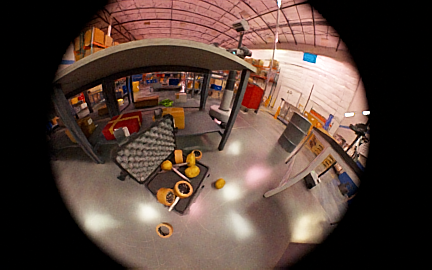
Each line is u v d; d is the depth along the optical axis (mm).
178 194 308
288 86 5019
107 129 340
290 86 4781
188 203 333
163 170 462
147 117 816
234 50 651
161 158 475
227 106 1164
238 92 536
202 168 548
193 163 510
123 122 473
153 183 361
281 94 6161
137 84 3041
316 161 136
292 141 909
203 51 266
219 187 494
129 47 100
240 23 349
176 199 312
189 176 440
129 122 495
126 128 458
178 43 188
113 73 328
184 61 511
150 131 348
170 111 724
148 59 317
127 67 342
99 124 444
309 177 395
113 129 378
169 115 430
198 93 3057
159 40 146
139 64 381
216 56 318
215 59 380
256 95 2028
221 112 1132
